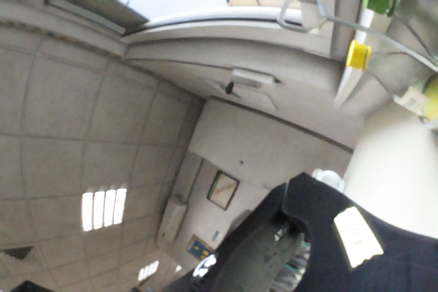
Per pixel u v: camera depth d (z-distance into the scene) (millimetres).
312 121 817
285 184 69
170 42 684
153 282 3502
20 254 632
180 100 1957
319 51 329
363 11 117
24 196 737
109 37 773
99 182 1434
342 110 439
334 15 194
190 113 2196
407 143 133
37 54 564
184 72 924
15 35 341
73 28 555
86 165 1254
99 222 1593
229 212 2053
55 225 1053
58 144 962
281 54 430
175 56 655
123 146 1549
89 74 983
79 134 1107
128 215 1950
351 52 106
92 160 1296
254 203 1897
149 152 1884
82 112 1064
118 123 1403
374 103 272
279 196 62
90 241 1496
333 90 357
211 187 2182
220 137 1489
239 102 1335
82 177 1254
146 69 1249
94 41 708
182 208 2292
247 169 1349
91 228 1483
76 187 1214
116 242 1901
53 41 618
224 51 531
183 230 2429
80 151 1162
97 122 1217
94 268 1628
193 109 2210
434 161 68
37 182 847
